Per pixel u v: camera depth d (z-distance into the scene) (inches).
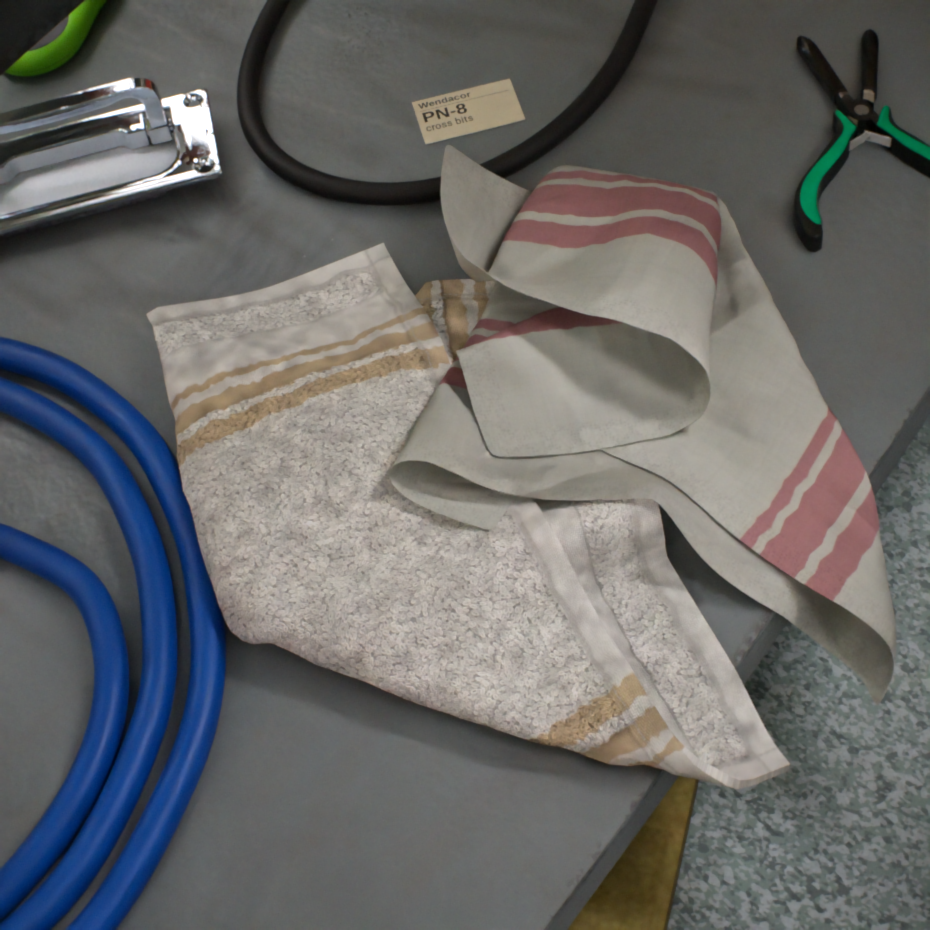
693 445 29.22
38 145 34.01
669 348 30.35
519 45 35.09
